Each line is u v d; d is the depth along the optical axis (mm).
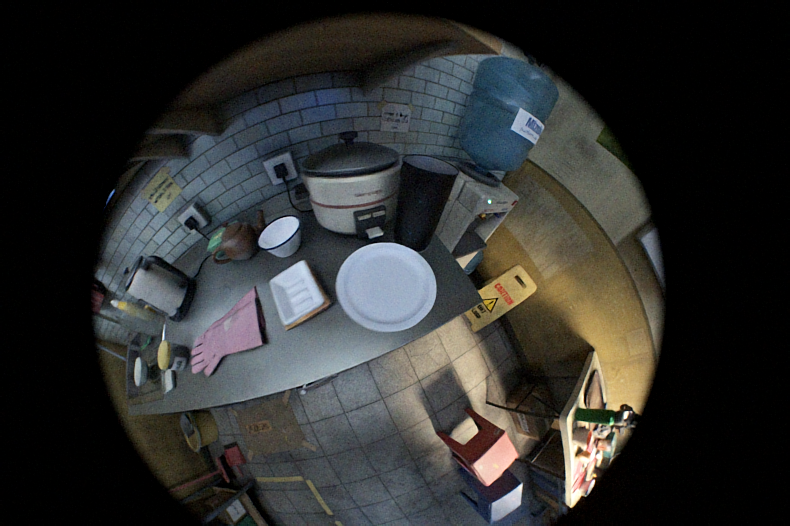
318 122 237
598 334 317
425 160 214
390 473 669
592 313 357
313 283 257
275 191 367
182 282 237
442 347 1070
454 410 871
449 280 323
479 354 1040
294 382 231
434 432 808
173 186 128
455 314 291
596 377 256
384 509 501
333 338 268
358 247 354
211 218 295
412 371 1000
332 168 197
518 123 141
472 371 987
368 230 314
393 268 330
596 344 327
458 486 568
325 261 336
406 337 272
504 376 952
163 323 236
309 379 235
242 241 283
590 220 258
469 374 979
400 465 700
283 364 243
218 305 283
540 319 747
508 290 767
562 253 484
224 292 299
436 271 332
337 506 498
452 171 200
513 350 1039
